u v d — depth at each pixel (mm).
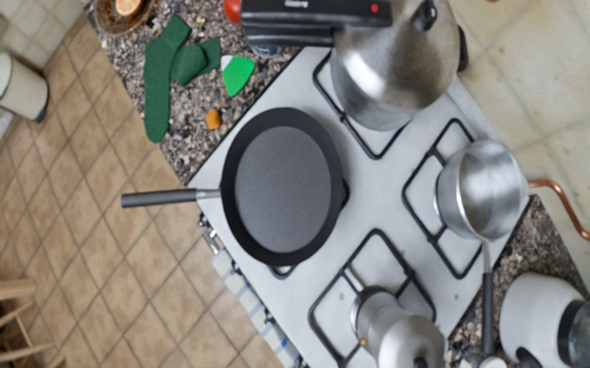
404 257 569
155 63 611
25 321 1397
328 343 551
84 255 1451
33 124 1555
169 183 1498
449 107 607
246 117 608
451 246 570
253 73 612
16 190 1502
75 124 1548
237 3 575
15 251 1452
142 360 1381
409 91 405
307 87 615
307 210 537
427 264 567
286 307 560
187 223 1471
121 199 467
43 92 1519
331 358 547
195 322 1409
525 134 527
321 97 612
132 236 1464
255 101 619
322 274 567
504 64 484
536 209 570
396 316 370
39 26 1418
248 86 609
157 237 1463
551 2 334
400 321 350
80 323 1403
